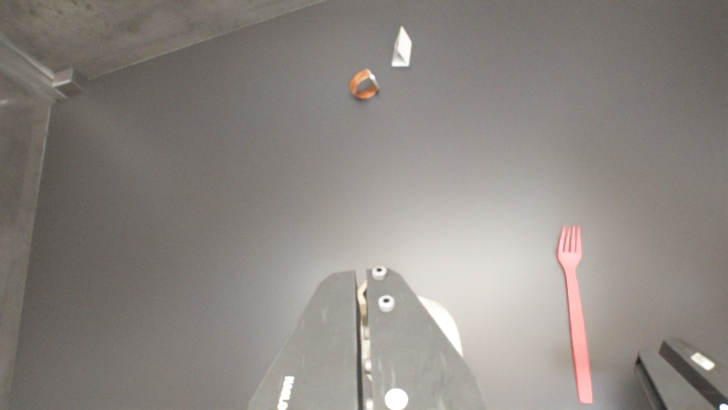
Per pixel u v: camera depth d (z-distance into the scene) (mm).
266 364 497
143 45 746
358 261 532
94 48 726
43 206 663
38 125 723
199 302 546
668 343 362
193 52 758
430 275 509
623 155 532
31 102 723
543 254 496
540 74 608
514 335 464
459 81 627
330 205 574
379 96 641
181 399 496
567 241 481
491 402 440
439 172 567
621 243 486
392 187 570
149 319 547
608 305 460
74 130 725
